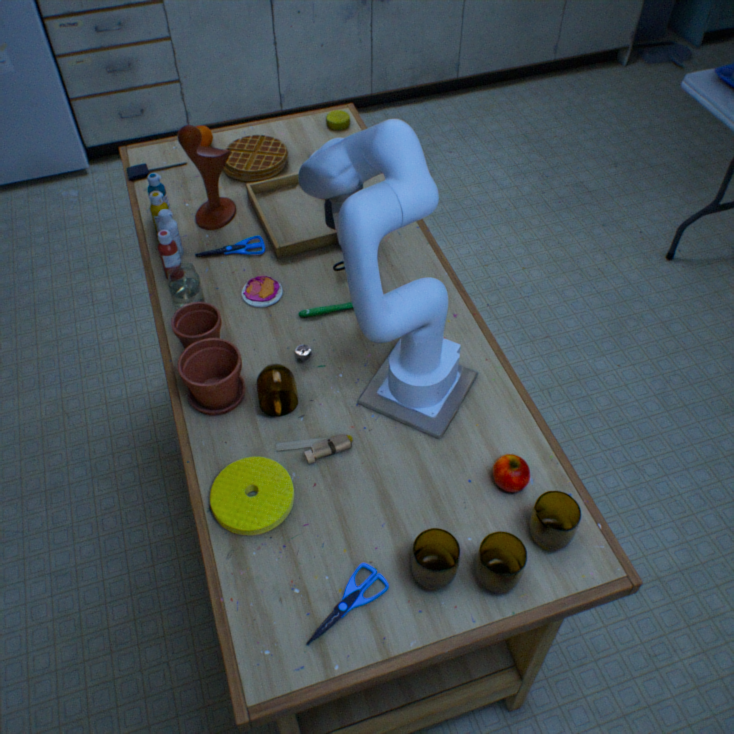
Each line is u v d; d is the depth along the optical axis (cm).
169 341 163.6
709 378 265.5
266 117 371.3
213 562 129.5
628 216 325.1
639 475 239.7
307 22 334.9
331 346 162.1
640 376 266.4
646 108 381.5
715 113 248.7
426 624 122.0
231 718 193.5
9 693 198.2
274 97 355.9
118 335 282.5
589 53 395.4
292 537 132.5
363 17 341.6
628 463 242.7
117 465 244.5
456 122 375.1
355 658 118.6
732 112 243.6
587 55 406.0
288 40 338.1
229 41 329.8
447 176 345.6
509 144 362.0
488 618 122.6
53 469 243.8
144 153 210.6
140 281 301.8
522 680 175.6
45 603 214.3
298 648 119.7
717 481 237.9
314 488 139.0
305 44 342.0
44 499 236.5
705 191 336.0
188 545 225.6
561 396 261.0
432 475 140.5
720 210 294.9
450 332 164.4
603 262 305.9
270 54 340.1
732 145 359.2
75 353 276.8
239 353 147.2
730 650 203.3
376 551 130.6
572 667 200.9
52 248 315.7
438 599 124.8
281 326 166.2
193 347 149.1
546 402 259.3
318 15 334.2
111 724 192.9
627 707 194.1
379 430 147.4
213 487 136.7
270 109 359.7
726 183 282.9
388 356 158.5
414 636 120.8
